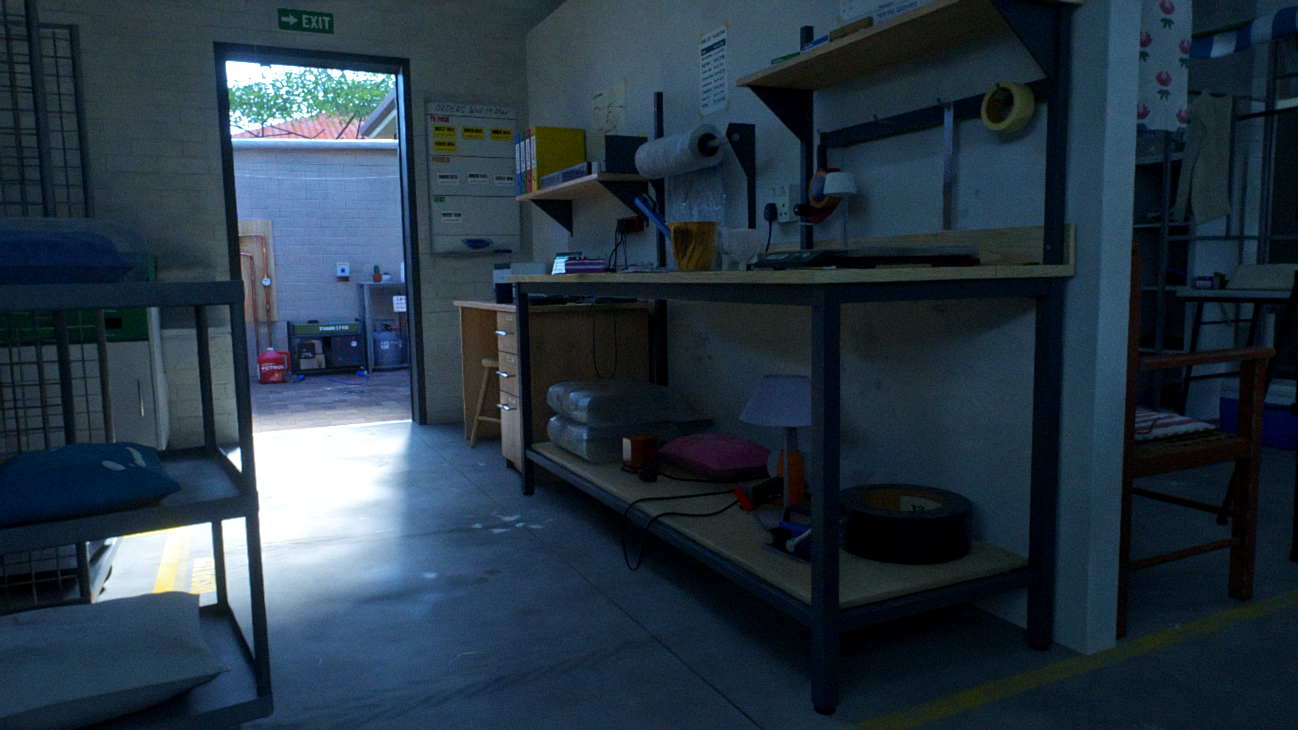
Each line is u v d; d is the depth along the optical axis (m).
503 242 5.233
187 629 1.583
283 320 7.980
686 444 2.915
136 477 1.447
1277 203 6.200
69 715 1.398
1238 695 1.754
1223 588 2.327
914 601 1.791
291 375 7.640
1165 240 4.285
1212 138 4.306
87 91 4.267
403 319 8.058
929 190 2.289
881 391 2.512
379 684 1.874
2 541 1.271
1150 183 4.971
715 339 3.366
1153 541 2.730
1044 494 1.927
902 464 2.452
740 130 2.930
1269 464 3.725
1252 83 4.662
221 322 4.616
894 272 1.670
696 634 2.100
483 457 4.183
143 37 4.348
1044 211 1.893
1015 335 2.066
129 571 2.637
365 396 6.412
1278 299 3.881
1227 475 3.549
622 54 3.970
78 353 3.786
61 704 1.382
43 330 3.738
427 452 4.328
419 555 2.734
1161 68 2.114
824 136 2.530
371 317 8.318
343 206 8.118
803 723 1.679
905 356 2.412
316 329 7.681
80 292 1.300
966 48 2.145
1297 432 3.957
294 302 8.007
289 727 1.702
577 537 2.888
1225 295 4.079
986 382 2.156
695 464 2.848
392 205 8.310
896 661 1.935
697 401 3.532
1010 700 1.752
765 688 1.822
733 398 3.272
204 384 1.865
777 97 2.610
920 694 1.784
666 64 3.587
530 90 5.181
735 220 3.177
